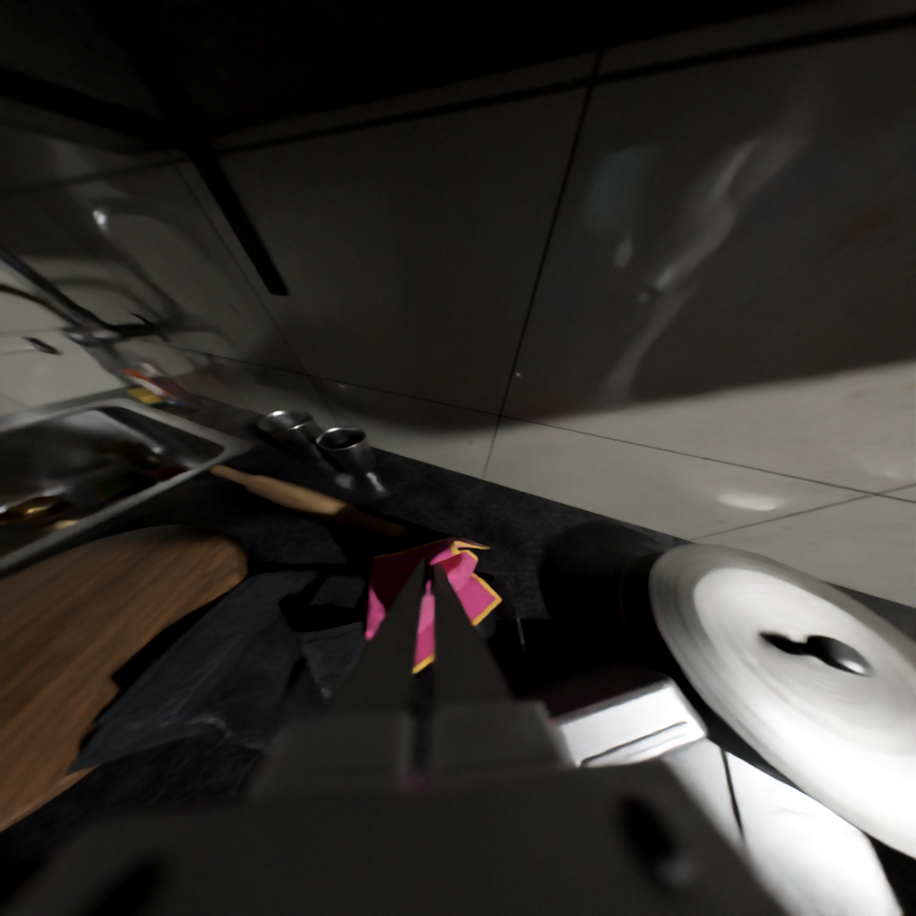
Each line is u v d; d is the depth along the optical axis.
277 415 0.340
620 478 0.247
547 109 0.093
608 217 0.109
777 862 0.130
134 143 0.149
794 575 0.197
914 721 0.131
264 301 0.237
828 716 0.132
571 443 0.234
